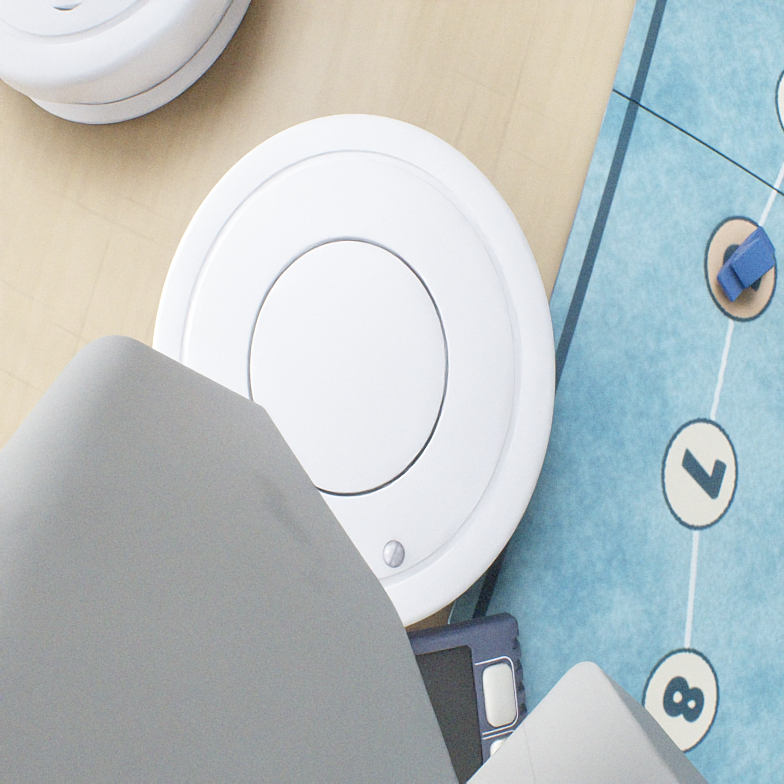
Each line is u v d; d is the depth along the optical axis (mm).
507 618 184
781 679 196
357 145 174
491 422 167
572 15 210
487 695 178
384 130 174
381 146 174
